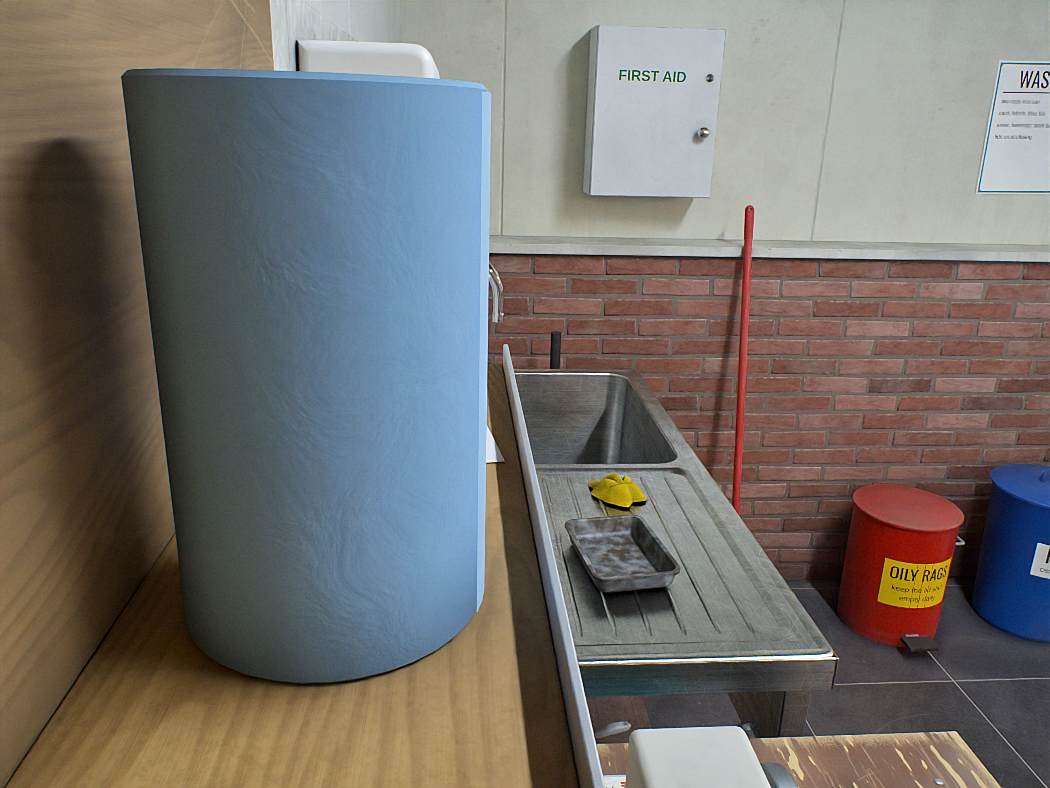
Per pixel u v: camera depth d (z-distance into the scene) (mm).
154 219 263
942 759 849
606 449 2150
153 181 257
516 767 266
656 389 2617
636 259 2477
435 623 316
